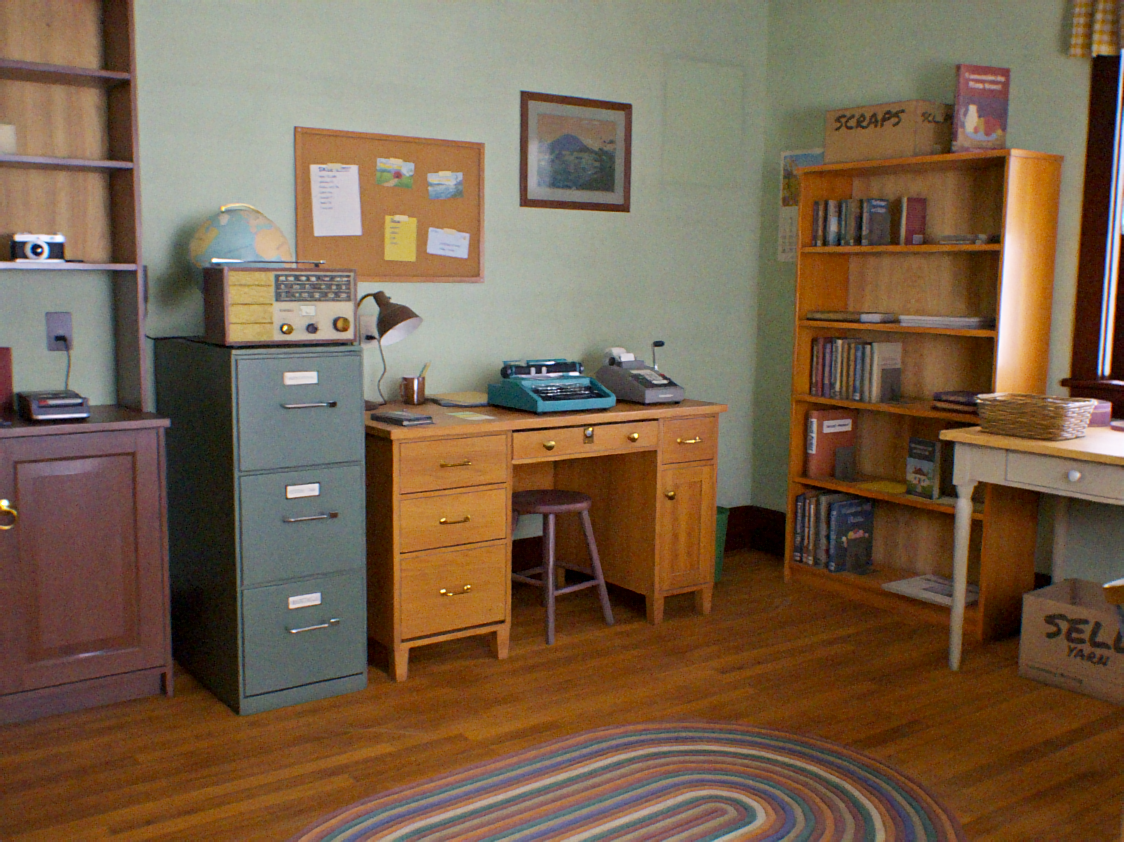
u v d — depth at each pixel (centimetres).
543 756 290.1
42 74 310.6
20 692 304.4
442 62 402.6
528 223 431.0
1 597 298.6
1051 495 398.2
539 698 330.4
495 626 359.8
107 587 314.2
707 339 490.7
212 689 330.8
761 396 507.6
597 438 375.1
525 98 422.0
